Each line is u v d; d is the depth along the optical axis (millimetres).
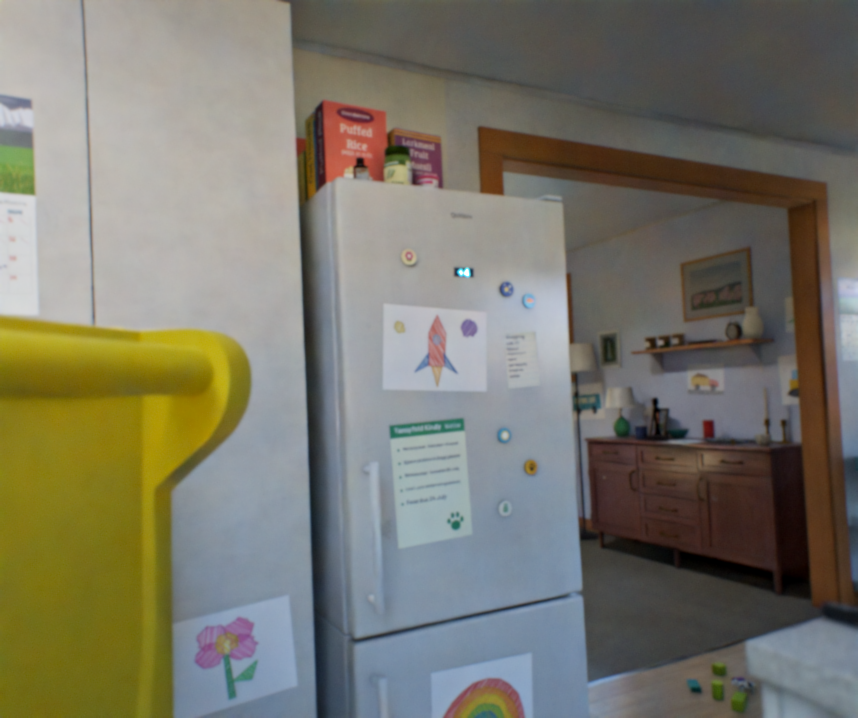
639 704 2577
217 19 1587
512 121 2723
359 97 2424
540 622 1825
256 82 1621
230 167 1583
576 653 1874
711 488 4169
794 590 3905
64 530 884
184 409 999
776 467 3826
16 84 1396
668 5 2207
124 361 823
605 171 2932
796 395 4134
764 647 712
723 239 4565
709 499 4184
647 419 5193
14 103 1391
